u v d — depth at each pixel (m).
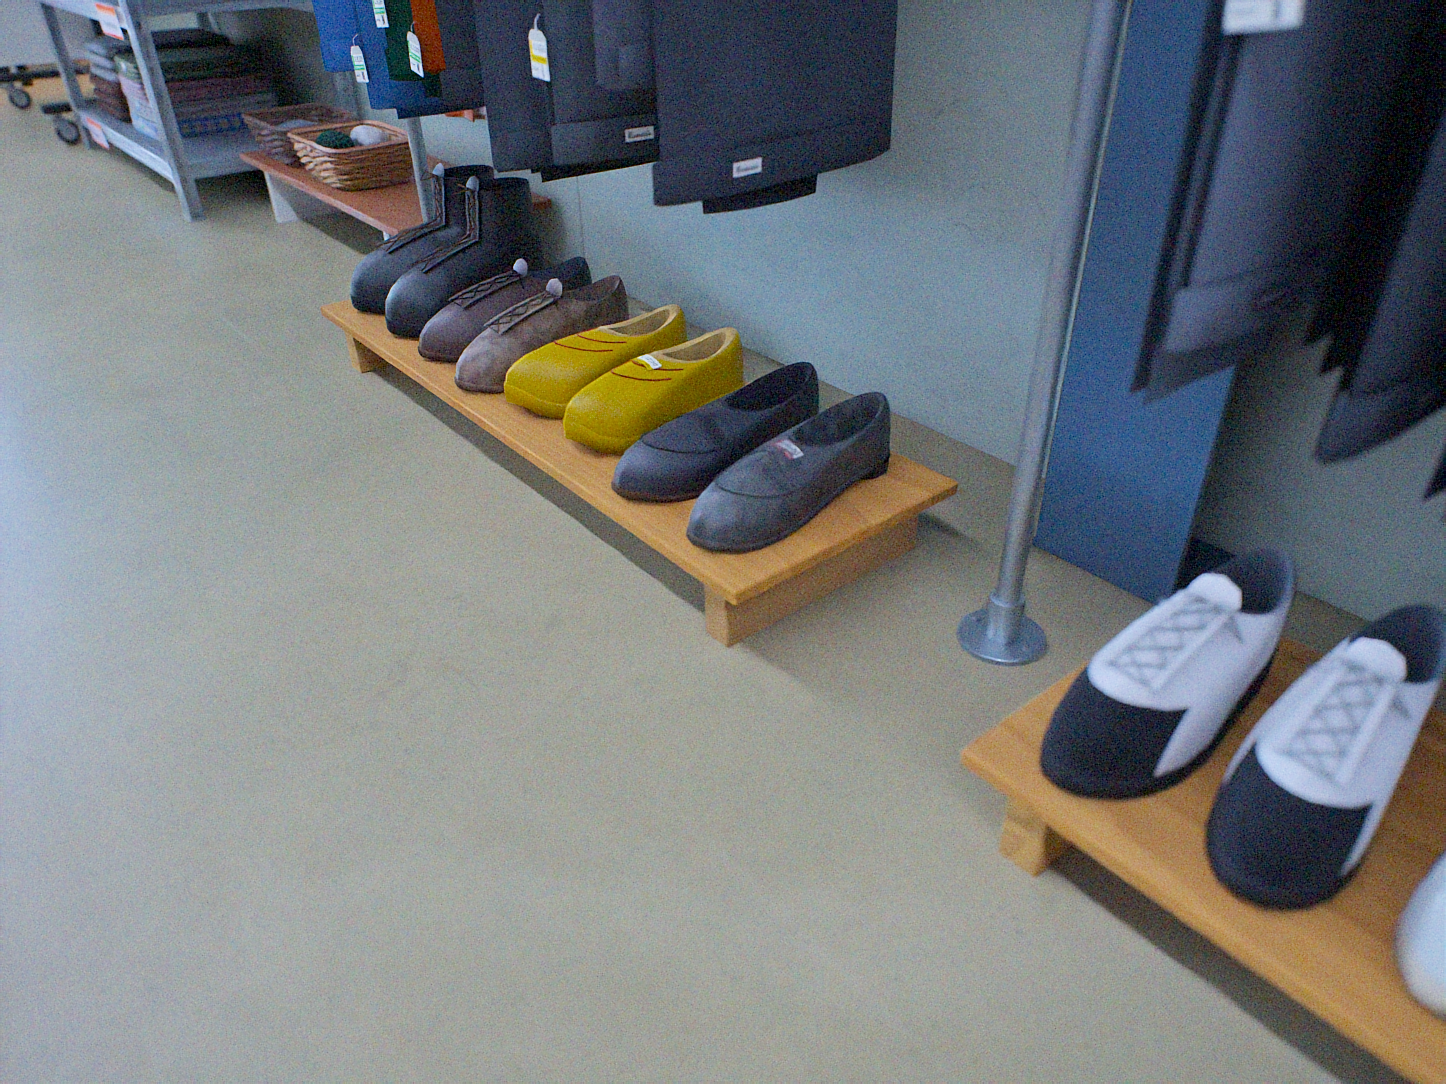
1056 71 1.231
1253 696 0.904
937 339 1.532
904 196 1.482
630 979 0.809
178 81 2.935
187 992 0.806
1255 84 0.628
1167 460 1.126
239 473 1.527
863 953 0.825
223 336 2.001
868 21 1.140
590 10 1.150
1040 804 0.812
